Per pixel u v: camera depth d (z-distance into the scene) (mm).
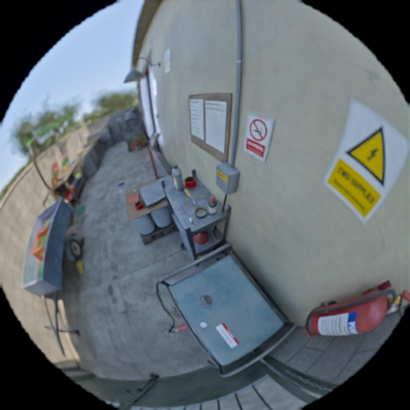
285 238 523
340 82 90
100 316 820
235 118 475
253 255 843
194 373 480
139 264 1441
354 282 201
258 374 255
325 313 237
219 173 689
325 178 277
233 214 888
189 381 341
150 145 4309
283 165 407
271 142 409
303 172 345
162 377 410
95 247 1520
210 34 246
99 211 2055
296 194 402
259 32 127
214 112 584
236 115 463
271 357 365
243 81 349
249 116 425
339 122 166
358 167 167
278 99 289
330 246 312
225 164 688
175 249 1625
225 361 311
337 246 283
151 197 1457
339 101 131
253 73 291
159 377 400
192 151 1085
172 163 1977
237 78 340
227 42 244
